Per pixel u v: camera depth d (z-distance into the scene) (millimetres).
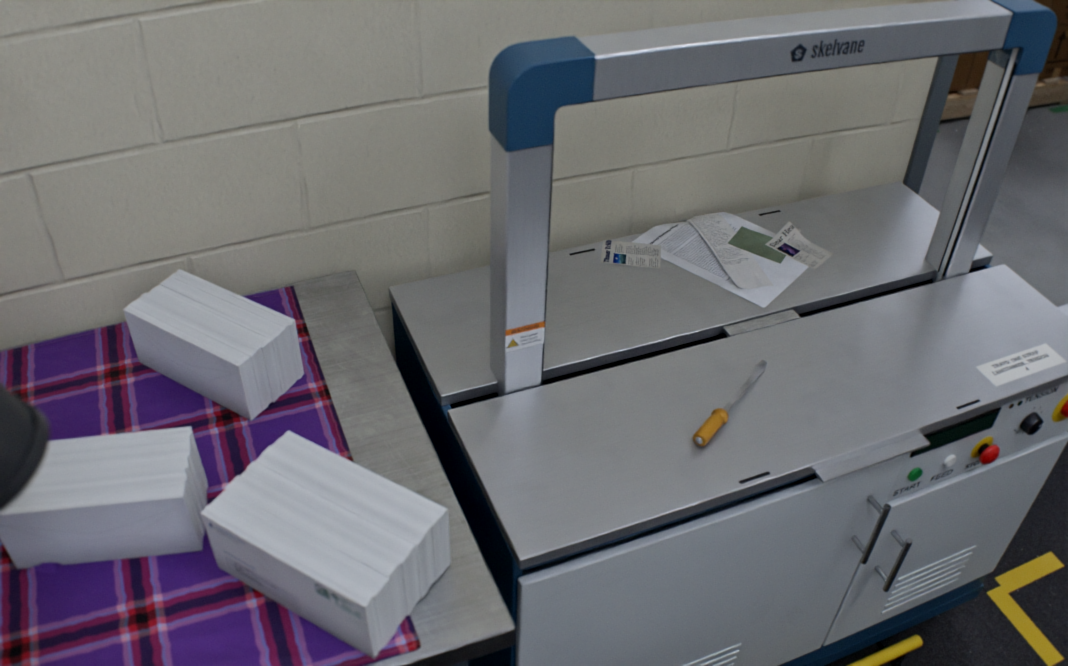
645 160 1730
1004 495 1657
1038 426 1502
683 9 1555
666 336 1501
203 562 1140
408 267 1676
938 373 1449
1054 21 1345
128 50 1249
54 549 1104
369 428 1329
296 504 1083
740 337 1504
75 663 1021
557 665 1379
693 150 1759
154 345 1361
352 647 1059
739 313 1551
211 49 1296
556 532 1197
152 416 1332
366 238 1604
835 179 1956
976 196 1539
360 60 1398
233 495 1090
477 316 1527
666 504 1236
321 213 1538
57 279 1419
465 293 1573
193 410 1344
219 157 1405
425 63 1442
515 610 1271
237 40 1303
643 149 1712
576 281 1606
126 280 1470
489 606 1109
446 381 1407
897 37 1250
